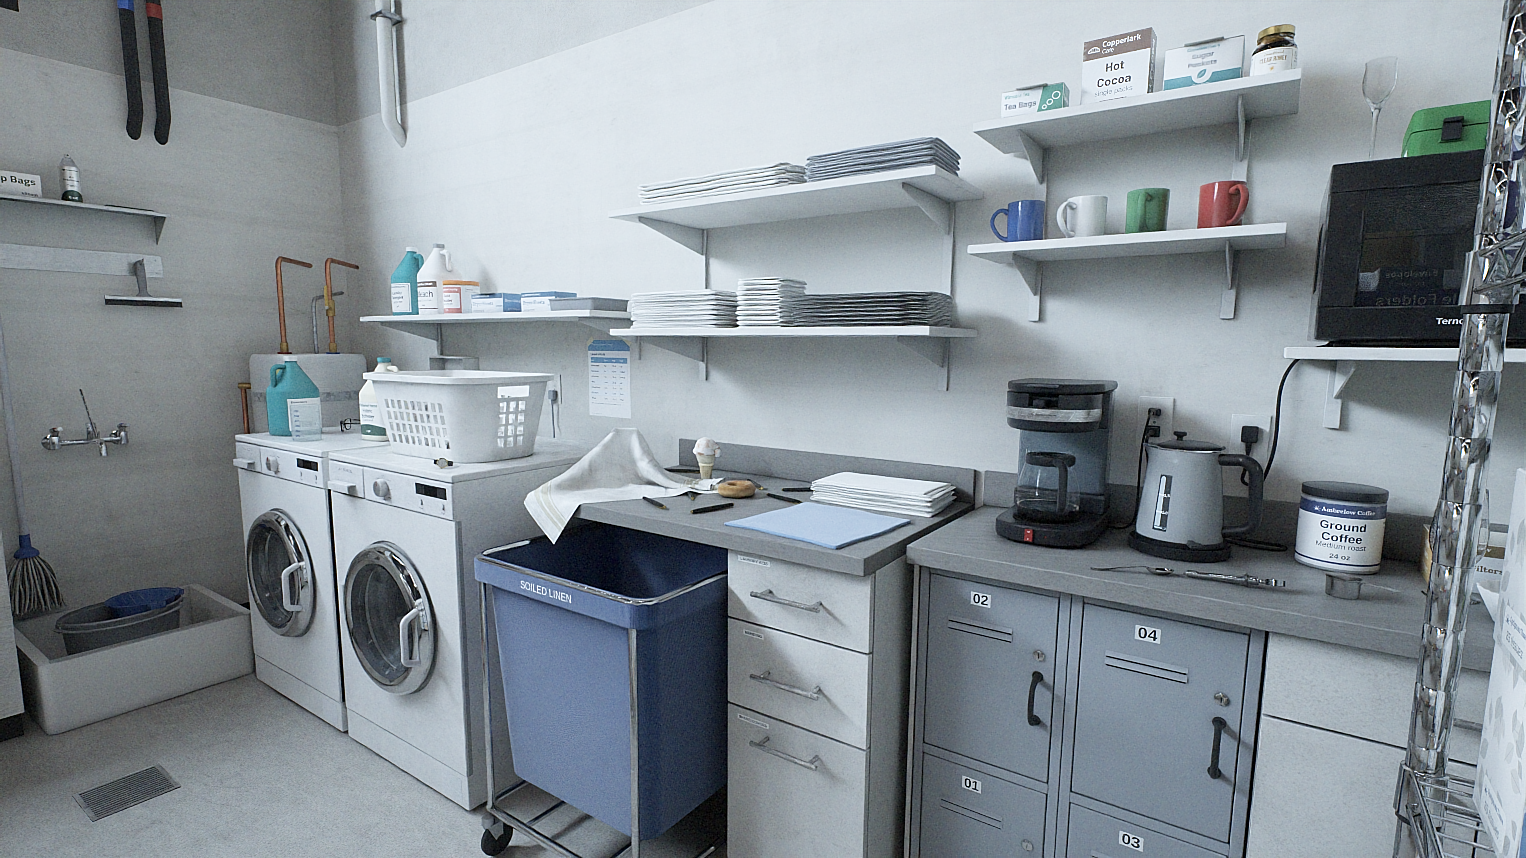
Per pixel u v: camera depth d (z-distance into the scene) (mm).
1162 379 1644
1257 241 1399
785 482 2181
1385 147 1390
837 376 2120
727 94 2241
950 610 1506
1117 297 1680
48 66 2738
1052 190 1736
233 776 2223
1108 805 1365
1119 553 1456
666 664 1579
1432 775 580
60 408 2842
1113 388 1565
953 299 1901
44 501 2826
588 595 1553
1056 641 1392
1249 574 1327
